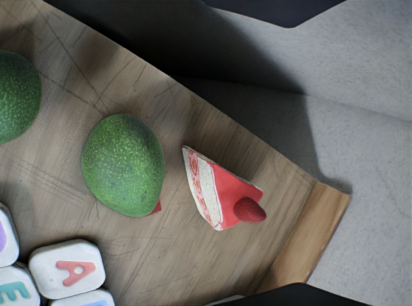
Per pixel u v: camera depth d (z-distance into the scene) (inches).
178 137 11.68
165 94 10.80
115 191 8.00
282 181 16.46
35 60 7.69
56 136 8.88
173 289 14.05
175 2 17.74
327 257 16.75
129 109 10.16
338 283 15.44
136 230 11.78
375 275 13.85
